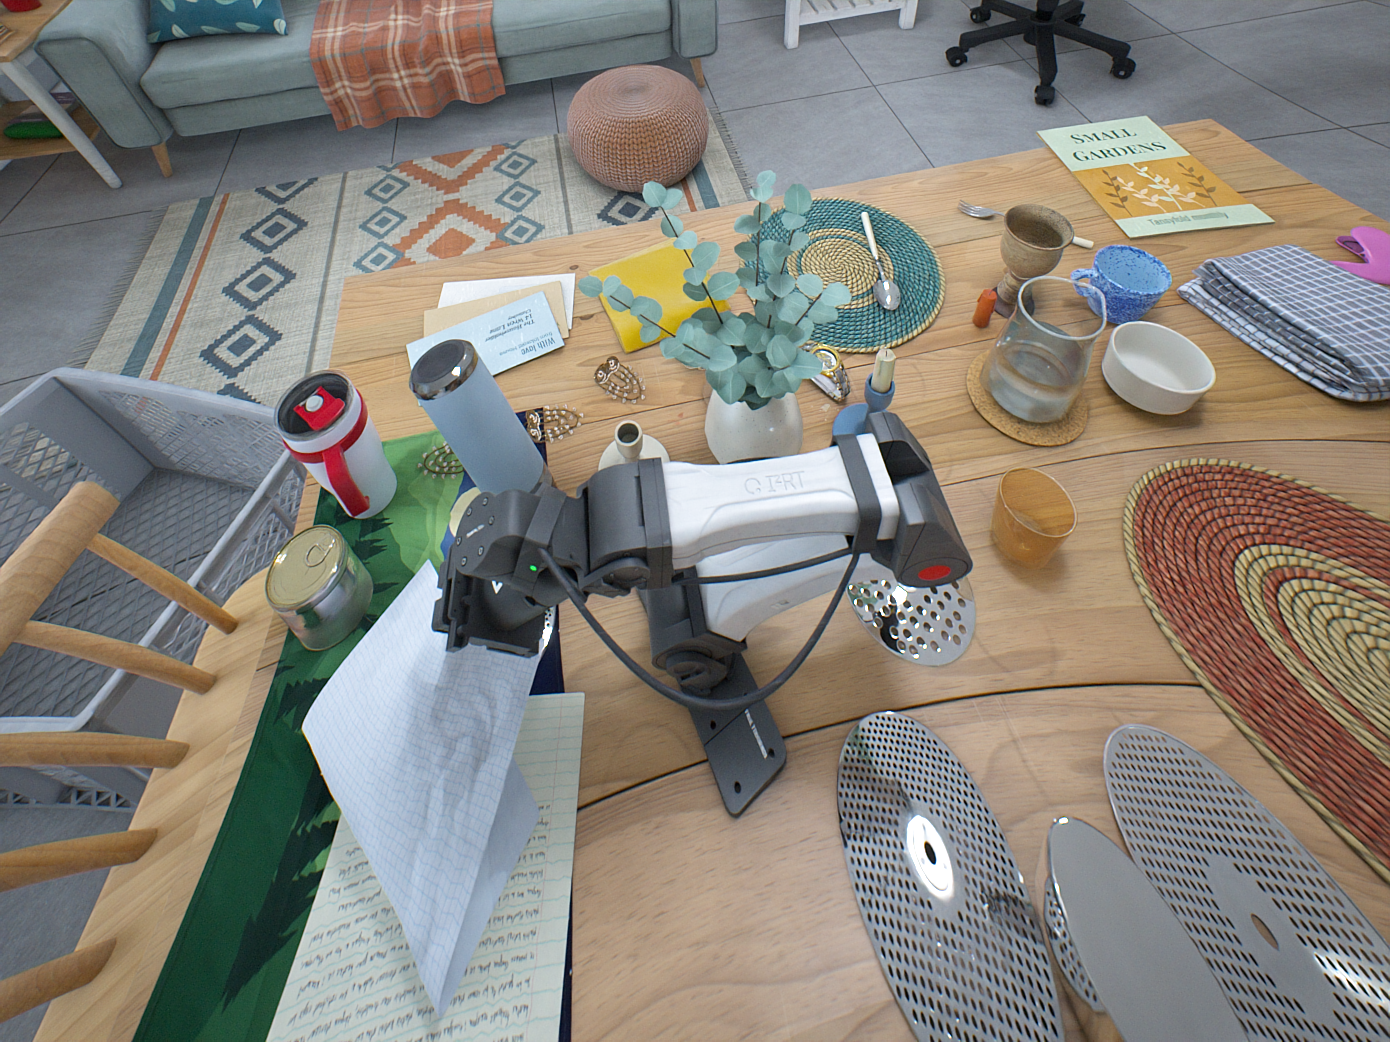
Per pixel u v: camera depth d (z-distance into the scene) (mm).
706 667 718
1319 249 1194
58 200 2642
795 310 669
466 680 739
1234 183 1303
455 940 697
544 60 2673
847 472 596
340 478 814
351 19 2601
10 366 2132
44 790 1457
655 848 733
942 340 1098
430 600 787
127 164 2771
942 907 705
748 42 3123
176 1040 735
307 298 2208
